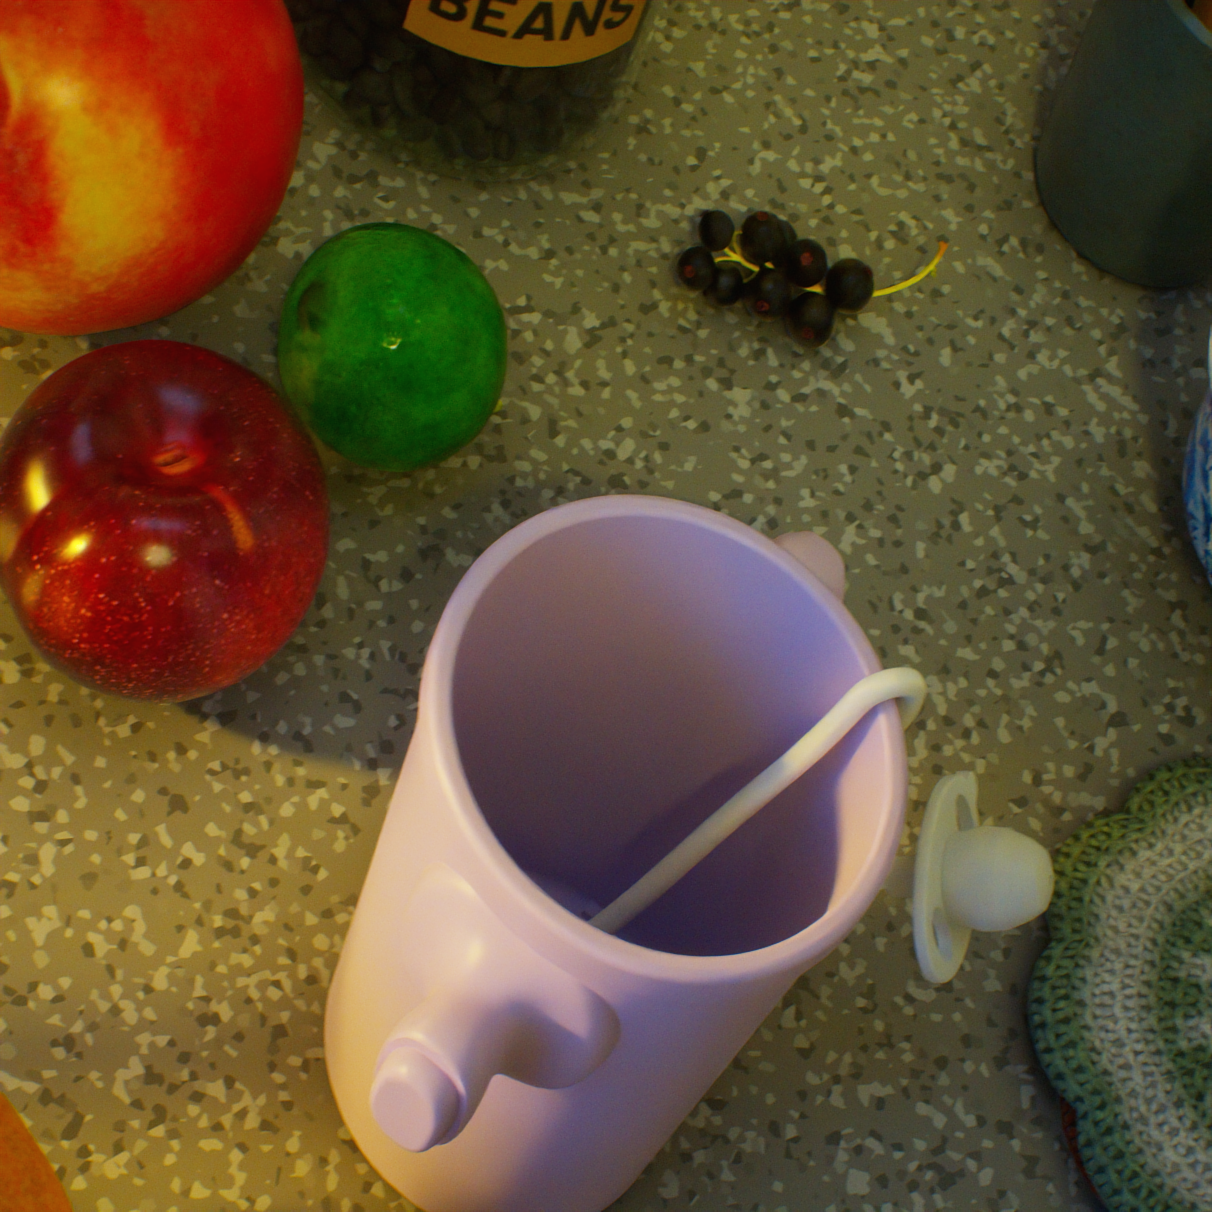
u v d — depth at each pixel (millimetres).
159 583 495
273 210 541
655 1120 469
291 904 523
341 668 548
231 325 578
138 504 496
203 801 527
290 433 516
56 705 528
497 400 559
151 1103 498
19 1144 428
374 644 553
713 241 603
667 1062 445
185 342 573
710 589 464
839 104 652
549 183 618
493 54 577
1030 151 661
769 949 421
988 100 665
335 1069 503
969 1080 544
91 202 509
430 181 609
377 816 536
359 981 481
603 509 449
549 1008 426
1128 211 631
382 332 536
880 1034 544
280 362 553
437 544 567
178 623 498
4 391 556
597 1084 449
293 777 535
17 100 501
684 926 514
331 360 539
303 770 536
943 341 628
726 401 604
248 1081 505
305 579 513
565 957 416
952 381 623
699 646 474
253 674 543
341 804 535
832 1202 525
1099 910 559
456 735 482
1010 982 557
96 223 512
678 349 607
